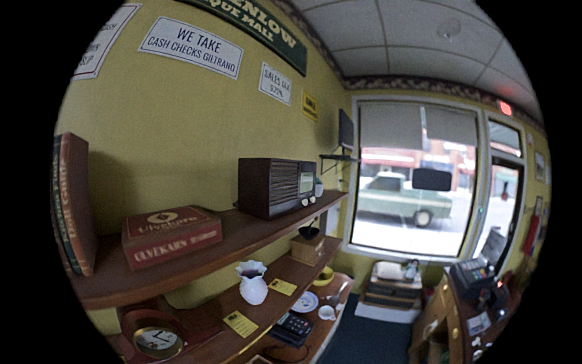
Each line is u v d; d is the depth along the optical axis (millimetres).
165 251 179
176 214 272
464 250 1034
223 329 304
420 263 1359
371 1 461
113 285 61
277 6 511
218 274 484
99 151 132
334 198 806
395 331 978
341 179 1775
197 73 337
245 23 392
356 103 1662
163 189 319
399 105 1435
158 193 305
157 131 281
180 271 168
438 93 1122
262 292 449
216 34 331
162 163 310
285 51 647
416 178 1326
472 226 993
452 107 1072
